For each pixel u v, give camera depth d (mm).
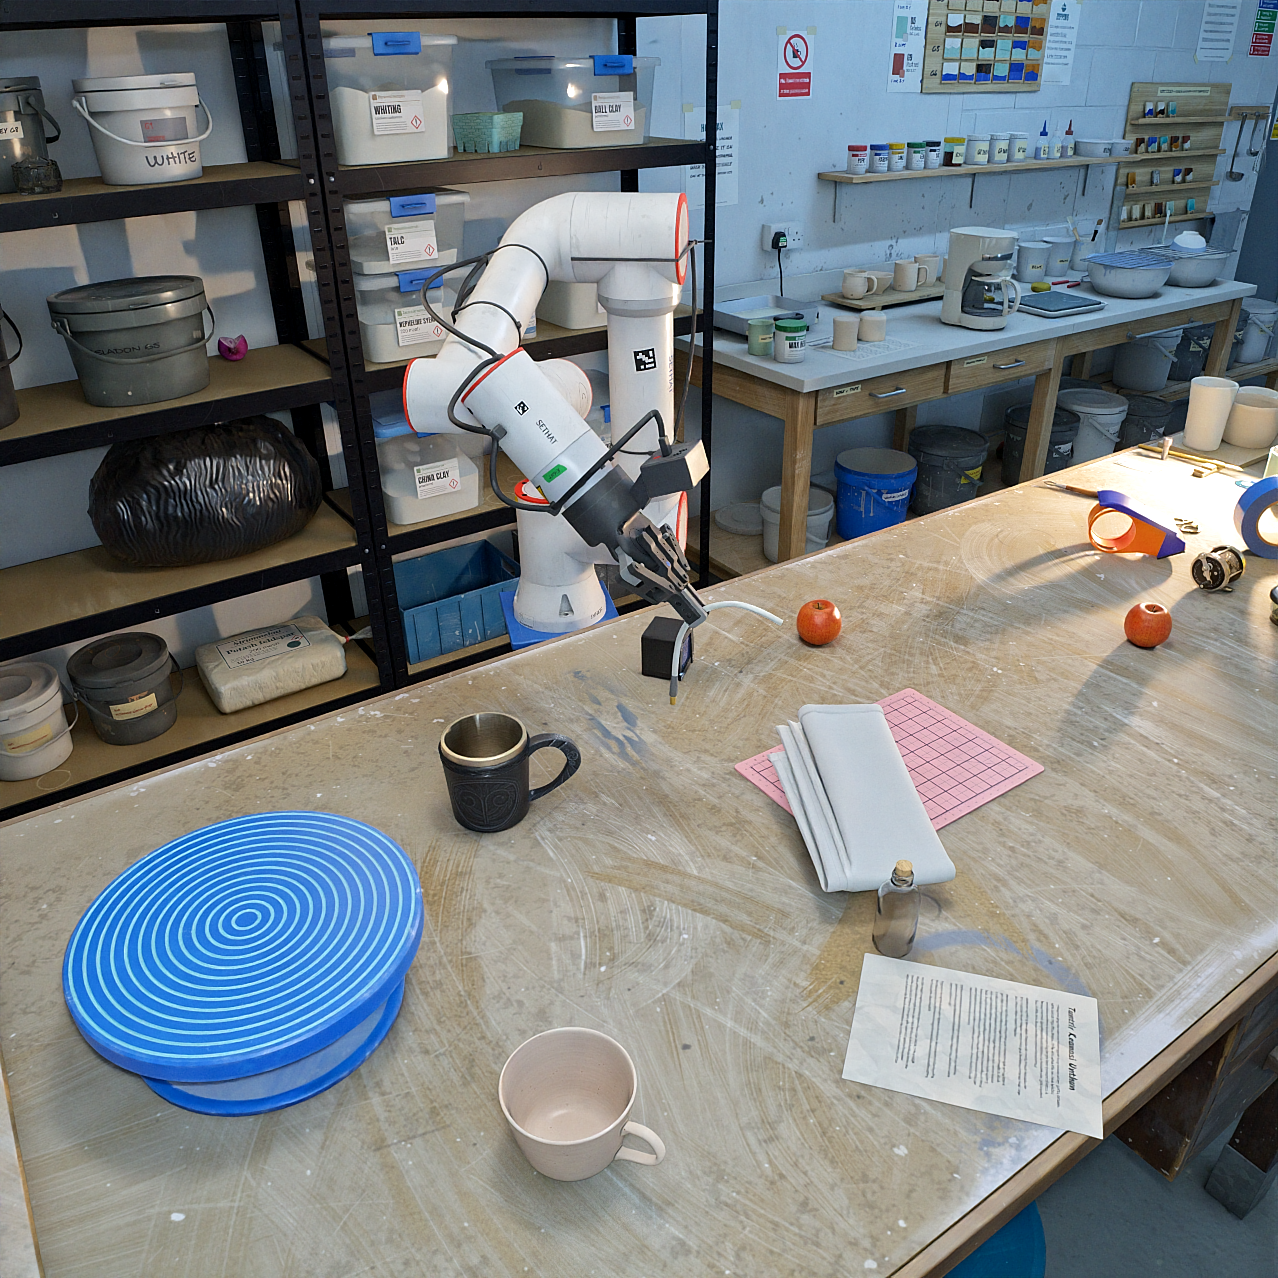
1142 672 1411
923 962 971
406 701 1371
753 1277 719
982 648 1472
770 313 3355
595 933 1010
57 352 2436
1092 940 990
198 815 1170
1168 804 1165
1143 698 1355
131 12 1882
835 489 3967
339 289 2321
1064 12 3820
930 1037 896
